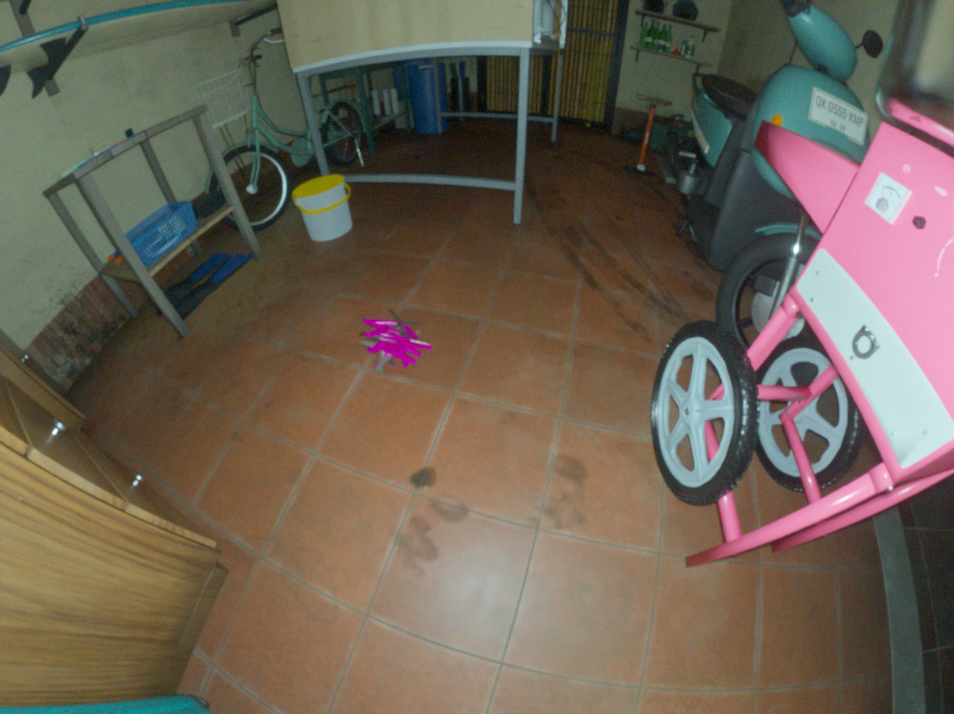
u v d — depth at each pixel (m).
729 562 0.598
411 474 0.786
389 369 0.993
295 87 1.836
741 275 0.893
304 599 0.584
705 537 0.646
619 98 2.643
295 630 0.538
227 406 0.906
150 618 0.374
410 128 2.834
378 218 1.628
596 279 1.260
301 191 1.357
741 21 1.477
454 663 0.518
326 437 0.848
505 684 0.488
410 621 0.572
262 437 0.842
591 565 0.637
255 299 1.244
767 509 0.663
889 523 0.543
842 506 0.263
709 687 0.429
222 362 1.025
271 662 0.485
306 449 0.824
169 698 0.313
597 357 1.009
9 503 0.172
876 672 0.314
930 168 0.137
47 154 0.607
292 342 1.076
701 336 0.605
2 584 0.138
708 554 0.539
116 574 0.323
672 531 0.667
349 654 0.518
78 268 0.910
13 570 0.158
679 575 0.599
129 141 0.651
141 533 0.384
